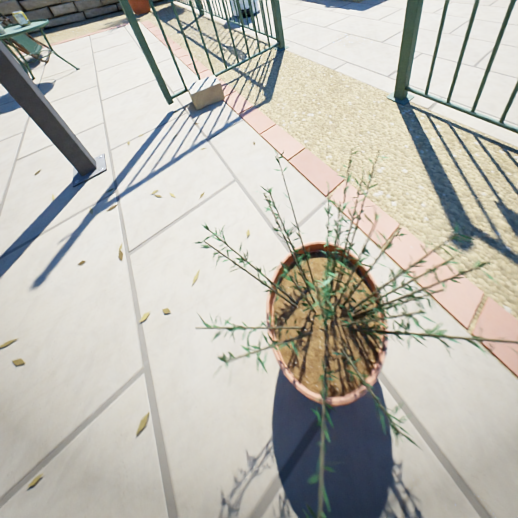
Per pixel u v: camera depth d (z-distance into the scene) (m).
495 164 0.889
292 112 1.291
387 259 0.684
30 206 0.993
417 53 1.650
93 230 0.870
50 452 0.484
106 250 0.804
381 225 0.758
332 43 1.966
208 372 0.547
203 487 0.432
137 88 1.741
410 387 0.495
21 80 0.853
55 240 0.856
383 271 0.662
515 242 0.681
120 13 4.098
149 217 0.883
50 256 0.811
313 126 1.180
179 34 2.696
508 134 0.992
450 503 0.394
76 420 0.513
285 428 0.473
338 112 1.244
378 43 1.858
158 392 0.532
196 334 0.603
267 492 0.422
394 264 0.672
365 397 0.492
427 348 0.536
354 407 0.484
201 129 1.266
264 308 0.628
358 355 0.426
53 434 0.502
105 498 0.436
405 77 1.176
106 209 0.935
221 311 0.634
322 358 0.429
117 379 0.555
